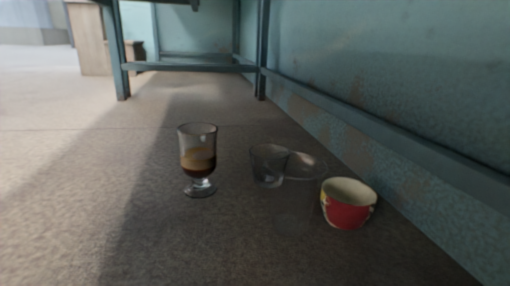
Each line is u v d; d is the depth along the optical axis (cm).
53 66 236.2
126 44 190.0
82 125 89.4
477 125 35.3
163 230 42.7
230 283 34.0
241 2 226.6
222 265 36.6
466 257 37.5
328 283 34.5
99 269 35.2
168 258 37.4
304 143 81.7
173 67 122.6
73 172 59.2
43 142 74.5
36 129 84.1
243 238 41.7
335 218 43.0
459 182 30.6
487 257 34.7
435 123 41.7
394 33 49.8
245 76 219.4
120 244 39.5
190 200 50.9
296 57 101.2
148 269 35.5
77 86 153.4
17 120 91.7
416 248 41.2
